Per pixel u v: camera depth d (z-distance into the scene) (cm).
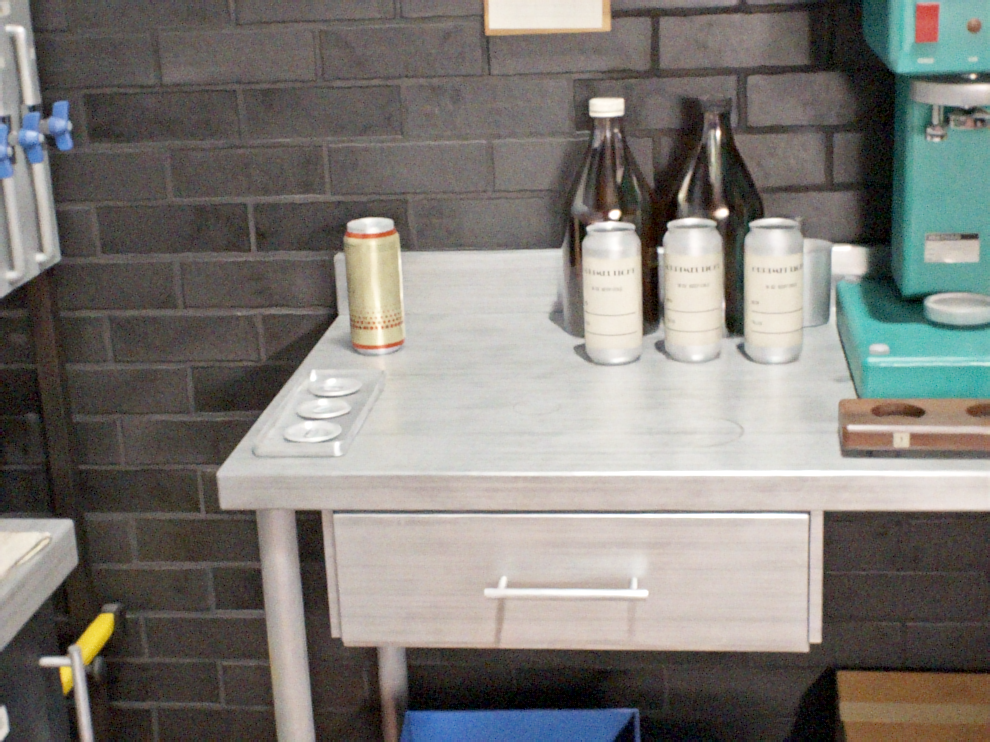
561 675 232.4
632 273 186.6
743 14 202.8
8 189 199.2
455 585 162.1
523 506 158.8
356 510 162.3
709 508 156.7
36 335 220.4
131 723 242.9
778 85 204.8
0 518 235.4
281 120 213.5
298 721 171.9
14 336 226.8
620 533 158.5
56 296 221.2
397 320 197.7
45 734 144.6
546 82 208.0
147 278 222.0
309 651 235.9
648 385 182.1
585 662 231.4
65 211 220.6
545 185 212.0
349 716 238.3
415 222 215.4
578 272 211.3
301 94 212.1
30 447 231.5
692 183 209.7
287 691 170.7
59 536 143.2
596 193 211.5
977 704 212.8
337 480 160.3
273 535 165.6
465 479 158.7
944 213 185.7
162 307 223.0
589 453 162.1
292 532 166.6
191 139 215.6
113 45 213.1
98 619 232.3
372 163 213.7
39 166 208.0
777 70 204.3
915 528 219.8
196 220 218.8
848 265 207.0
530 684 233.4
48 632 145.5
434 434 169.6
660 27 204.4
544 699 233.8
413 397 181.8
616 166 210.2
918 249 187.3
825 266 199.7
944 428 154.9
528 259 211.6
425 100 210.5
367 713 237.8
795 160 207.3
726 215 210.4
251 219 217.9
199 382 225.6
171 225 219.4
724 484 155.7
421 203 214.6
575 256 210.8
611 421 171.0
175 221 219.2
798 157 207.1
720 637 160.5
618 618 161.1
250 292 220.9
